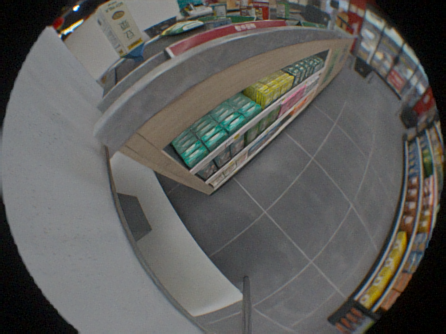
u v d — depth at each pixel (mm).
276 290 586
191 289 515
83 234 120
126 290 108
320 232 696
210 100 239
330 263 563
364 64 947
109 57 1009
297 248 695
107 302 53
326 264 572
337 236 639
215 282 524
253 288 630
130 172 872
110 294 73
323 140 944
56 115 129
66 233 81
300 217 777
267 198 873
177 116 215
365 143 829
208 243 820
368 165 750
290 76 410
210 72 182
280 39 189
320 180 837
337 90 1136
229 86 240
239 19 256
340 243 606
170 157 295
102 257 122
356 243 544
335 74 986
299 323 333
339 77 1237
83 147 235
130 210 624
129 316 59
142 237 673
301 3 681
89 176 224
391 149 677
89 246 114
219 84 220
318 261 606
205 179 577
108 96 162
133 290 120
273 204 851
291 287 569
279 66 281
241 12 328
